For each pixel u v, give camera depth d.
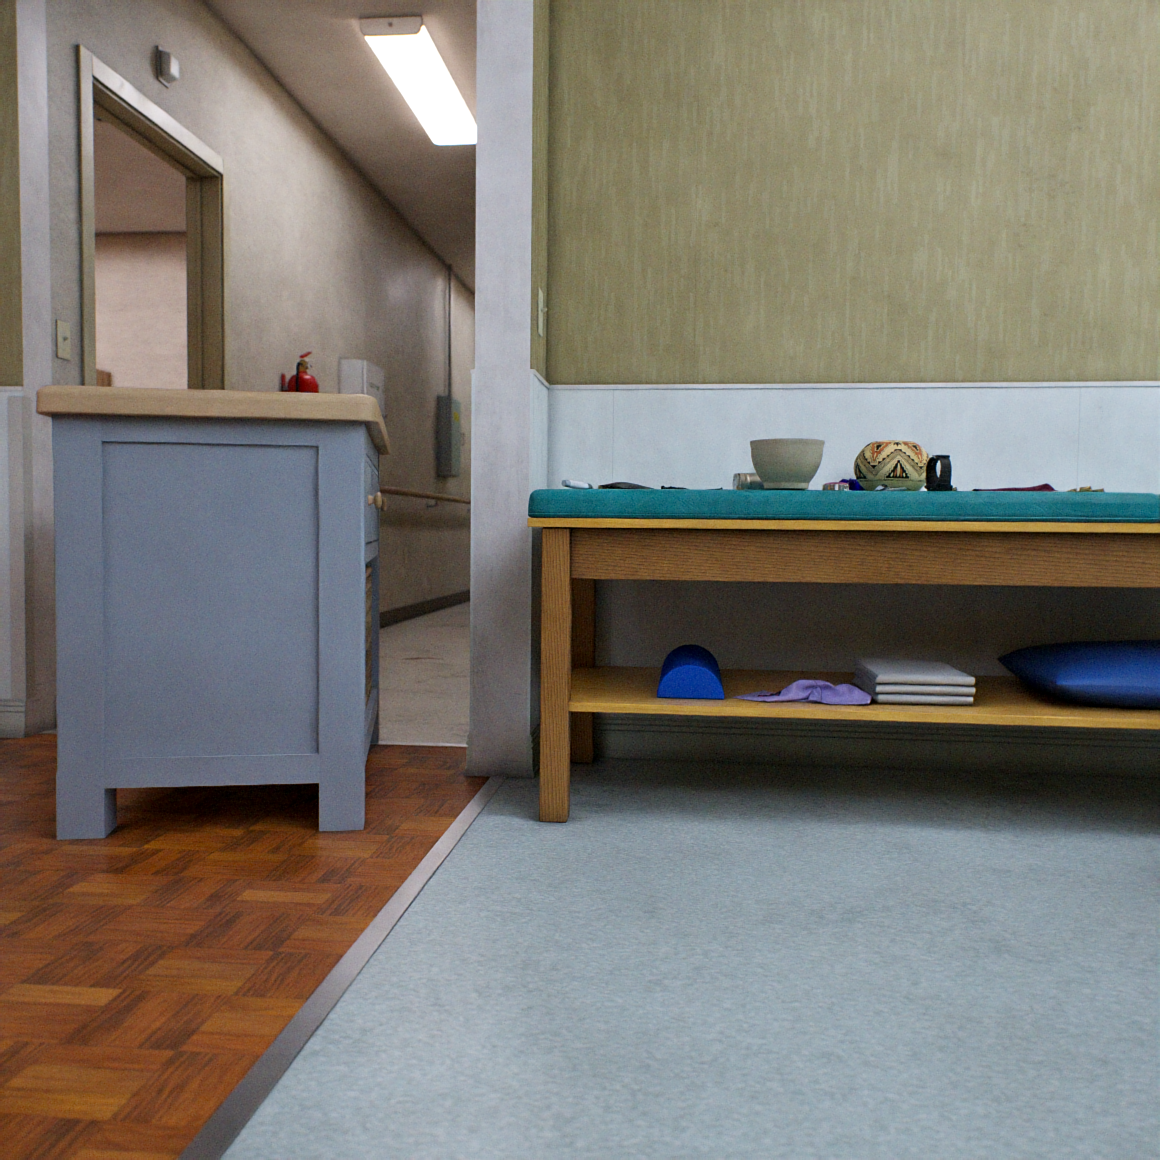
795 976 1.521
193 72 4.170
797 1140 1.113
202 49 4.244
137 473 2.146
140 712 2.169
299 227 5.298
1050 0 2.781
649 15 2.895
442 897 1.830
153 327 7.612
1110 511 2.139
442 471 8.218
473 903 1.802
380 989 1.463
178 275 7.574
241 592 2.186
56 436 2.110
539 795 2.308
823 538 2.232
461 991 1.459
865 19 2.834
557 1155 1.081
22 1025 1.352
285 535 2.192
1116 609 2.821
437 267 8.136
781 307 2.890
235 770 2.193
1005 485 2.838
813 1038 1.336
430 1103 1.176
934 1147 1.104
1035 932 1.703
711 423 2.916
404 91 4.925
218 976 1.502
